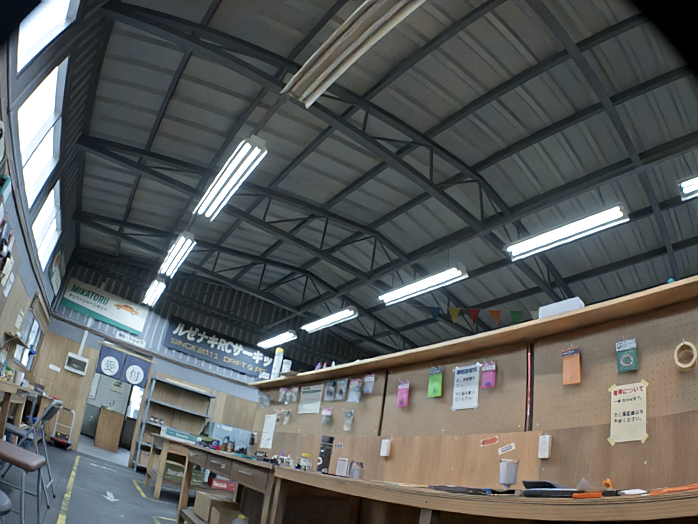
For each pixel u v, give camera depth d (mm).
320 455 1985
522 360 1566
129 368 6077
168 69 2658
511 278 5523
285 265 6503
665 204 3134
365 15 1543
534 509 730
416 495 1032
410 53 2599
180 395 6588
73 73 2015
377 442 2141
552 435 1321
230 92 3026
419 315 7282
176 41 2039
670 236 3544
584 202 3822
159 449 6117
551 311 1424
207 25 2217
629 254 4136
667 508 472
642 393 1054
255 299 7924
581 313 1276
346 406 2495
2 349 3055
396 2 1459
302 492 1872
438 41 2316
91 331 5781
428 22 2258
